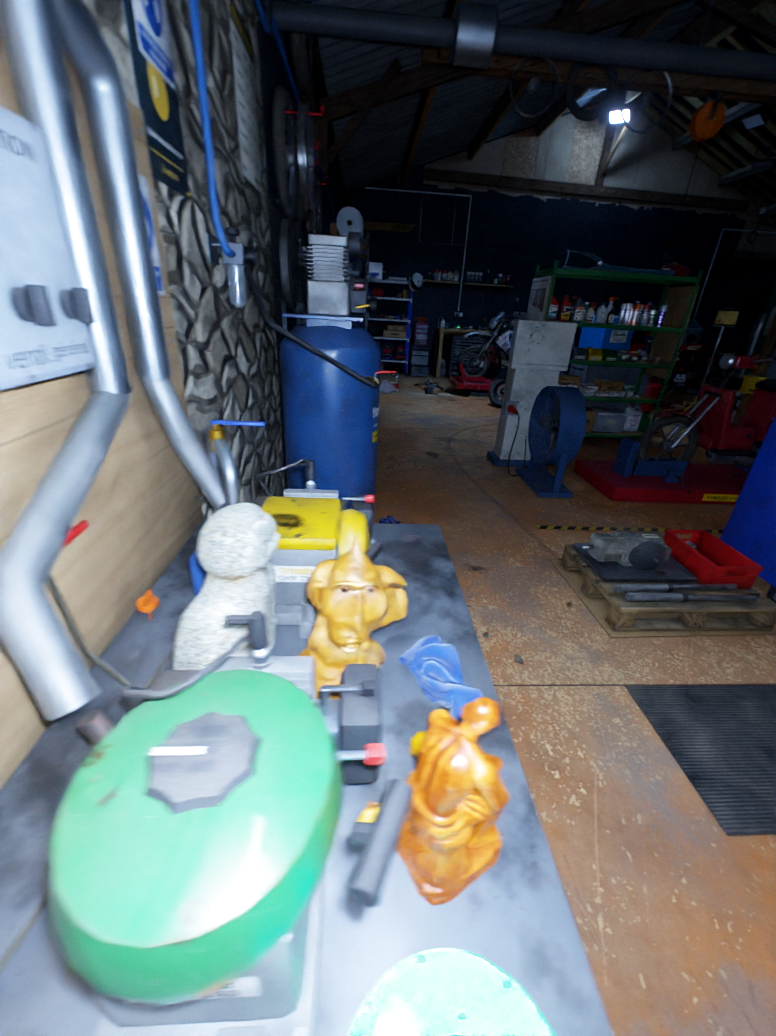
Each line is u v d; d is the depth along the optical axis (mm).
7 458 554
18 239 462
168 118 1049
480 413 6244
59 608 658
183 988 265
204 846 292
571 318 4611
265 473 892
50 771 582
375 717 497
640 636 2003
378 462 4046
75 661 485
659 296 9391
